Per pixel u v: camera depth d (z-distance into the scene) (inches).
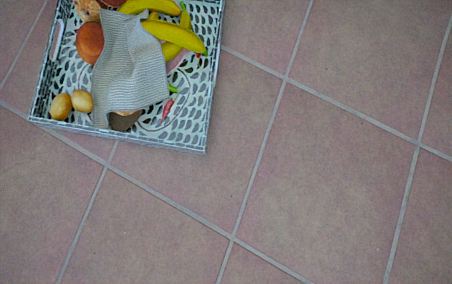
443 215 26.59
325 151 28.07
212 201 27.56
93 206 27.89
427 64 29.34
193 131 28.63
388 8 30.66
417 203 26.86
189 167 28.25
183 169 28.24
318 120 28.68
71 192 28.22
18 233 27.67
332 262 26.17
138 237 27.19
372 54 29.76
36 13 32.10
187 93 29.40
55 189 28.34
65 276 26.77
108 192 28.09
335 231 26.66
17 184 28.57
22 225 27.80
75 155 28.90
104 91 29.48
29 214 27.97
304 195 27.36
